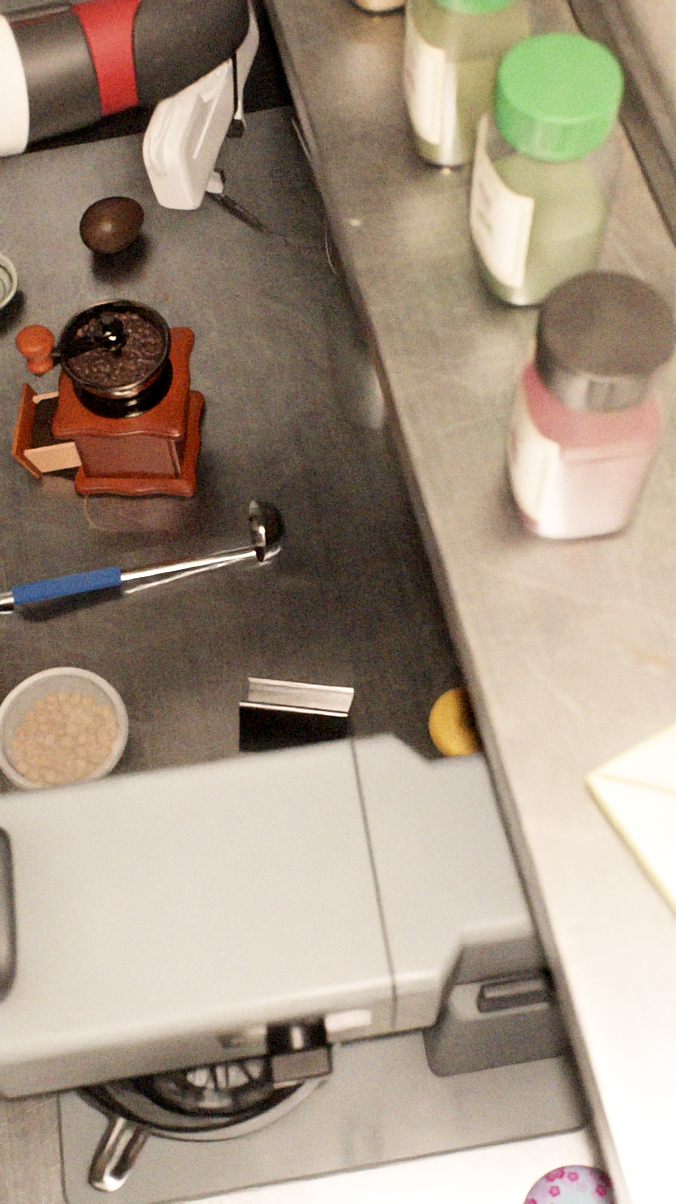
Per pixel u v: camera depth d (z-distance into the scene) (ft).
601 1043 1.976
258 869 2.675
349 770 2.763
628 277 2.047
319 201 5.287
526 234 2.391
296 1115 3.666
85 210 5.285
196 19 3.174
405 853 2.684
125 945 2.612
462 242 2.652
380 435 4.797
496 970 2.873
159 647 4.441
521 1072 3.706
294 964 2.591
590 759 2.172
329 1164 3.610
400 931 2.616
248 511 4.666
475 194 2.484
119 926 2.629
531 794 2.147
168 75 3.213
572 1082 3.693
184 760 4.264
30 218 5.271
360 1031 2.833
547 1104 3.669
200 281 5.119
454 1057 3.436
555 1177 3.480
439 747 3.898
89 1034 2.542
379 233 2.665
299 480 4.719
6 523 4.660
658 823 2.088
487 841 2.693
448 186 2.717
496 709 2.213
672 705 2.211
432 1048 3.497
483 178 2.410
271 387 4.896
